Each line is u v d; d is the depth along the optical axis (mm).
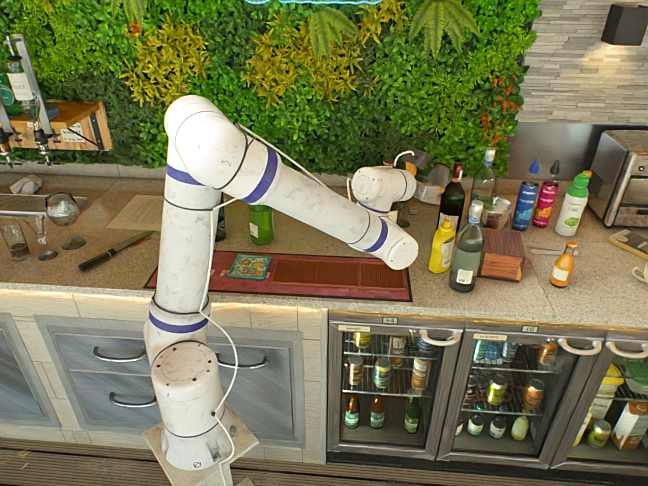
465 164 2082
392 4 1776
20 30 1944
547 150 2062
